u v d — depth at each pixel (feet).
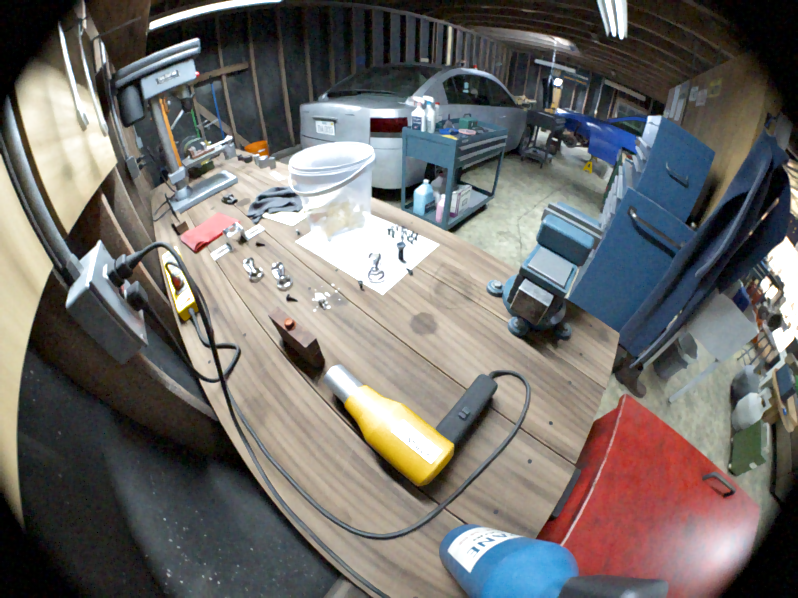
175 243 2.225
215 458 1.393
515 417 1.187
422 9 9.378
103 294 0.486
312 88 9.404
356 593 0.703
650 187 2.555
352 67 10.054
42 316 0.312
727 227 1.539
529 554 0.337
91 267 0.467
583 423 1.122
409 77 8.831
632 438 0.992
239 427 1.052
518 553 0.353
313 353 1.276
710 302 2.294
